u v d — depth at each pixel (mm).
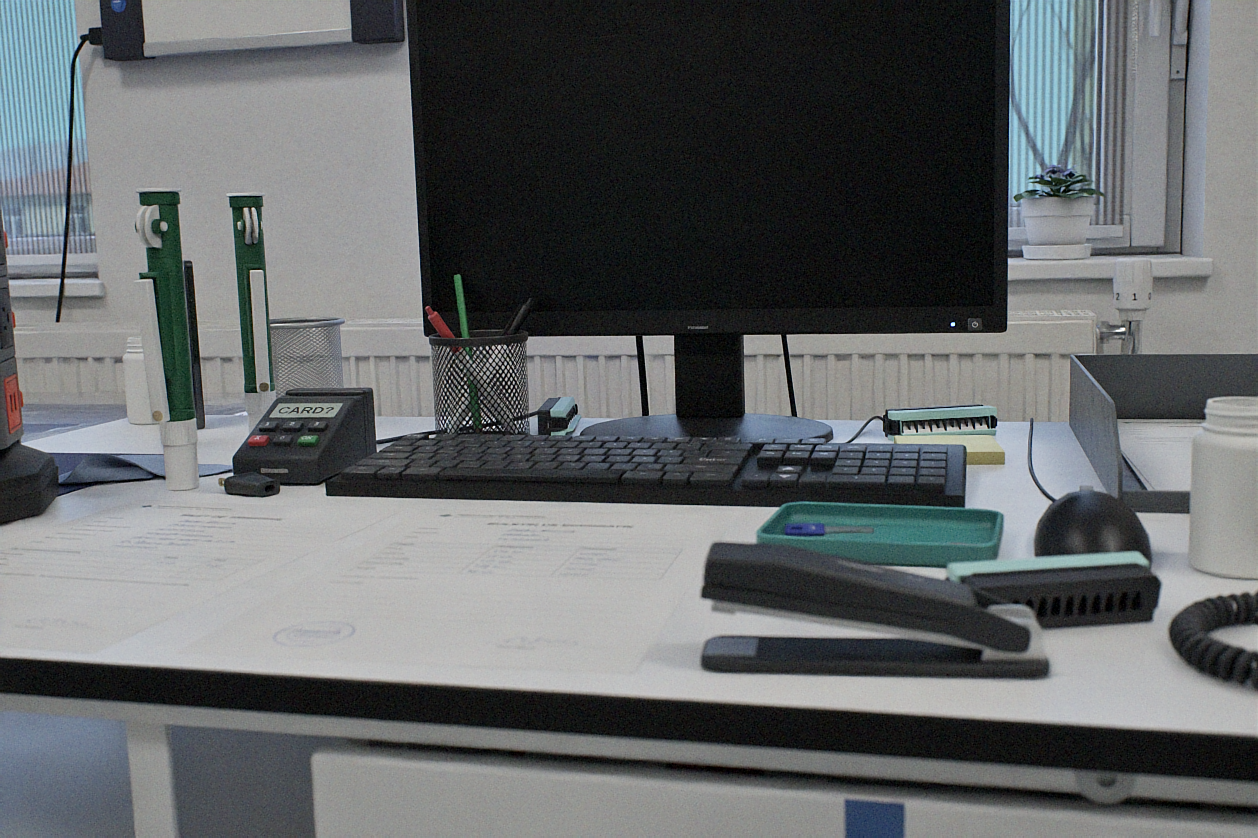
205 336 2056
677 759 545
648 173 1082
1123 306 1742
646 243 1091
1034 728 474
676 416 1149
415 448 986
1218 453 643
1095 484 882
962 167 1020
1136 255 1974
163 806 622
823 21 1030
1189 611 553
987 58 1004
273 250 2154
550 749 559
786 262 1065
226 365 2063
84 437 1229
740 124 1058
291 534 805
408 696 535
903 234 1039
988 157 1015
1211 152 1784
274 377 1214
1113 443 818
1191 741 461
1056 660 538
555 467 909
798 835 534
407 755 581
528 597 652
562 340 1911
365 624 615
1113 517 673
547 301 1120
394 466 935
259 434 989
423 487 900
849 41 1028
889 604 522
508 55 1097
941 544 680
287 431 987
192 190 2175
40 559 760
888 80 1025
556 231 1109
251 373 1101
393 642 587
